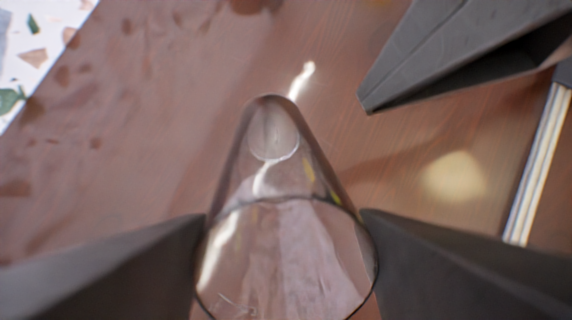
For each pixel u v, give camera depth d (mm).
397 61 131
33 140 488
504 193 472
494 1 99
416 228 77
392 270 83
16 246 451
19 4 433
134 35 531
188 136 490
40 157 481
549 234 458
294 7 545
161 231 82
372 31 535
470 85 141
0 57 441
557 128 474
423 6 118
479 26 104
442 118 499
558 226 461
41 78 512
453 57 112
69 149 484
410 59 126
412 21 122
